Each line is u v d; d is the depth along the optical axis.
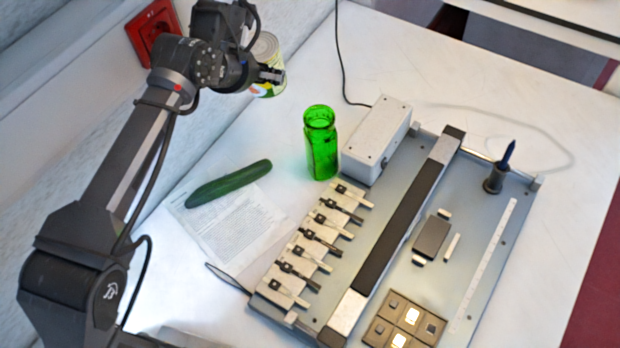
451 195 0.977
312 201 1.016
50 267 0.474
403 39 1.268
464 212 0.954
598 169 1.026
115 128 0.834
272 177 1.054
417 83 1.182
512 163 1.044
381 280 0.887
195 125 1.029
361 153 0.949
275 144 1.102
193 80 0.575
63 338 0.490
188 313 0.899
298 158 1.078
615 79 1.106
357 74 1.208
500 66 1.200
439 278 0.884
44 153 0.637
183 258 0.960
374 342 0.823
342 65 1.209
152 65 0.566
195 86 0.592
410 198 0.899
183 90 0.559
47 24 0.629
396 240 0.854
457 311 0.850
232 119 1.146
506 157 0.888
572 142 1.066
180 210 1.019
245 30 0.720
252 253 0.958
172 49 0.568
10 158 0.598
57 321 0.476
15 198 0.631
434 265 0.898
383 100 1.020
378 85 1.185
